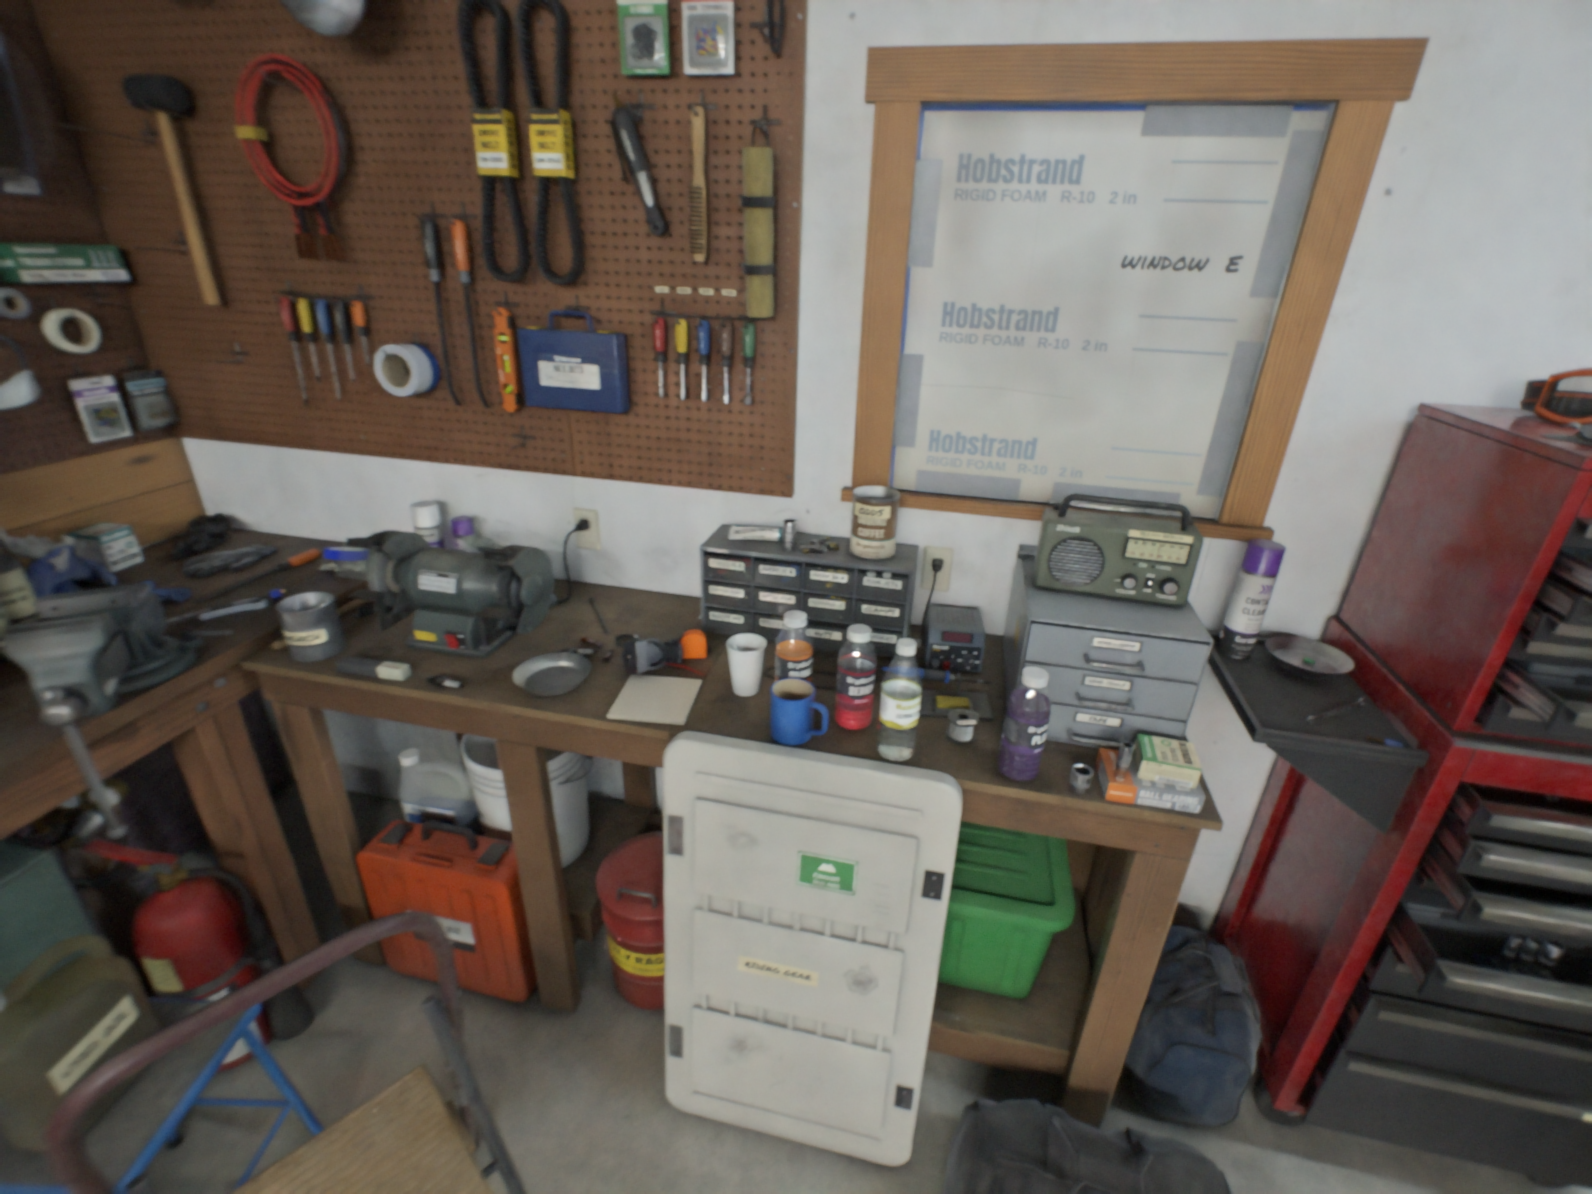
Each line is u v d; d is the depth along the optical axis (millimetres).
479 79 1459
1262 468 1473
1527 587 1058
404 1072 1673
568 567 1954
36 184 1672
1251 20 1218
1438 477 1273
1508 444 1129
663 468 1750
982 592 1728
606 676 1525
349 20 1395
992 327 1503
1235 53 1225
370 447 1906
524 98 1486
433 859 1693
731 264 1529
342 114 1578
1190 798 1193
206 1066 1218
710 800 1334
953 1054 1633
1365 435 1426
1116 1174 1255
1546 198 1228
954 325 1517
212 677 1507
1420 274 1306
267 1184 1041
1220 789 1801
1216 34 1234
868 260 1475
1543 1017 1167
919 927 1327
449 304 1700
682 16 1369
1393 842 1258
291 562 1883
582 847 2009
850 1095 1475
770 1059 1492
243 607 1669
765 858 1341
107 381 1831
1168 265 1393
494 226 1560
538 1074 1679
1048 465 1589
